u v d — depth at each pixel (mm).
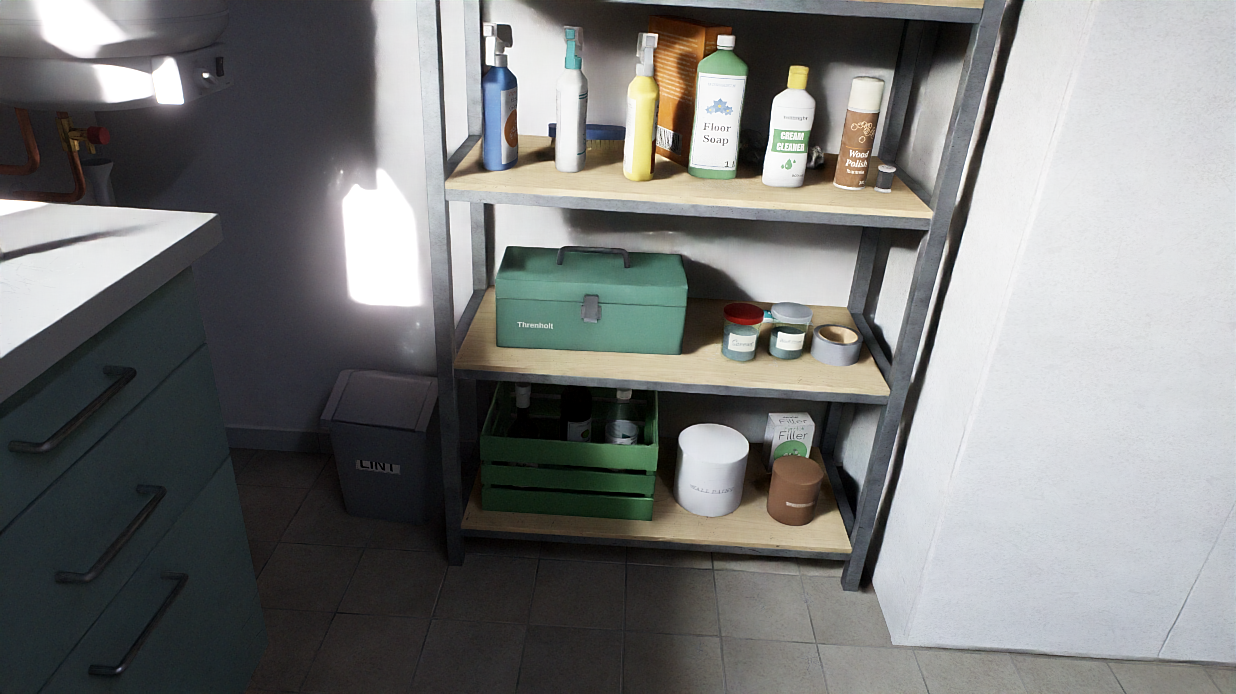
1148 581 1525
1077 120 1144
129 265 948
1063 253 1234
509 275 1603
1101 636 1593
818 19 1649
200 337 1172
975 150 1432
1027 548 1498
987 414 1369
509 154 1493
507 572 1818
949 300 1505
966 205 1455
